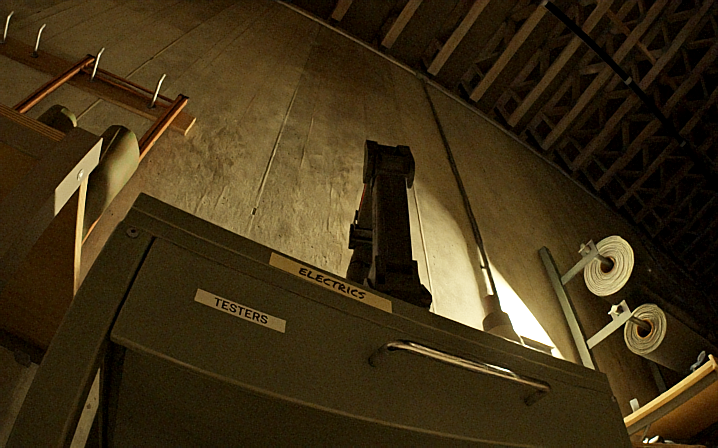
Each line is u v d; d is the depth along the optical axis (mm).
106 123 1069
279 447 362
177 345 265
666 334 1401
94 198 612
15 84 944
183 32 1743
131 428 362
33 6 1253
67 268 443
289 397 284
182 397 302
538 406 417
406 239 610
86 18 1400
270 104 1659
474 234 1799
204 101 1421
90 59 1151
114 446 412
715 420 1347
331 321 358
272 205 1224
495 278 1627
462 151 2527
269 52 2070
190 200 1057
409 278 555
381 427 327
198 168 1160
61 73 1030
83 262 756
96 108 1085
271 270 368
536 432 385
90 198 594
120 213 898
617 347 1842
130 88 1208
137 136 1107
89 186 593
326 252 1206
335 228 1307
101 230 835
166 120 1157
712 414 1275
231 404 305
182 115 1258
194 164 1162
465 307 1377
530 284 1764
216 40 1855
